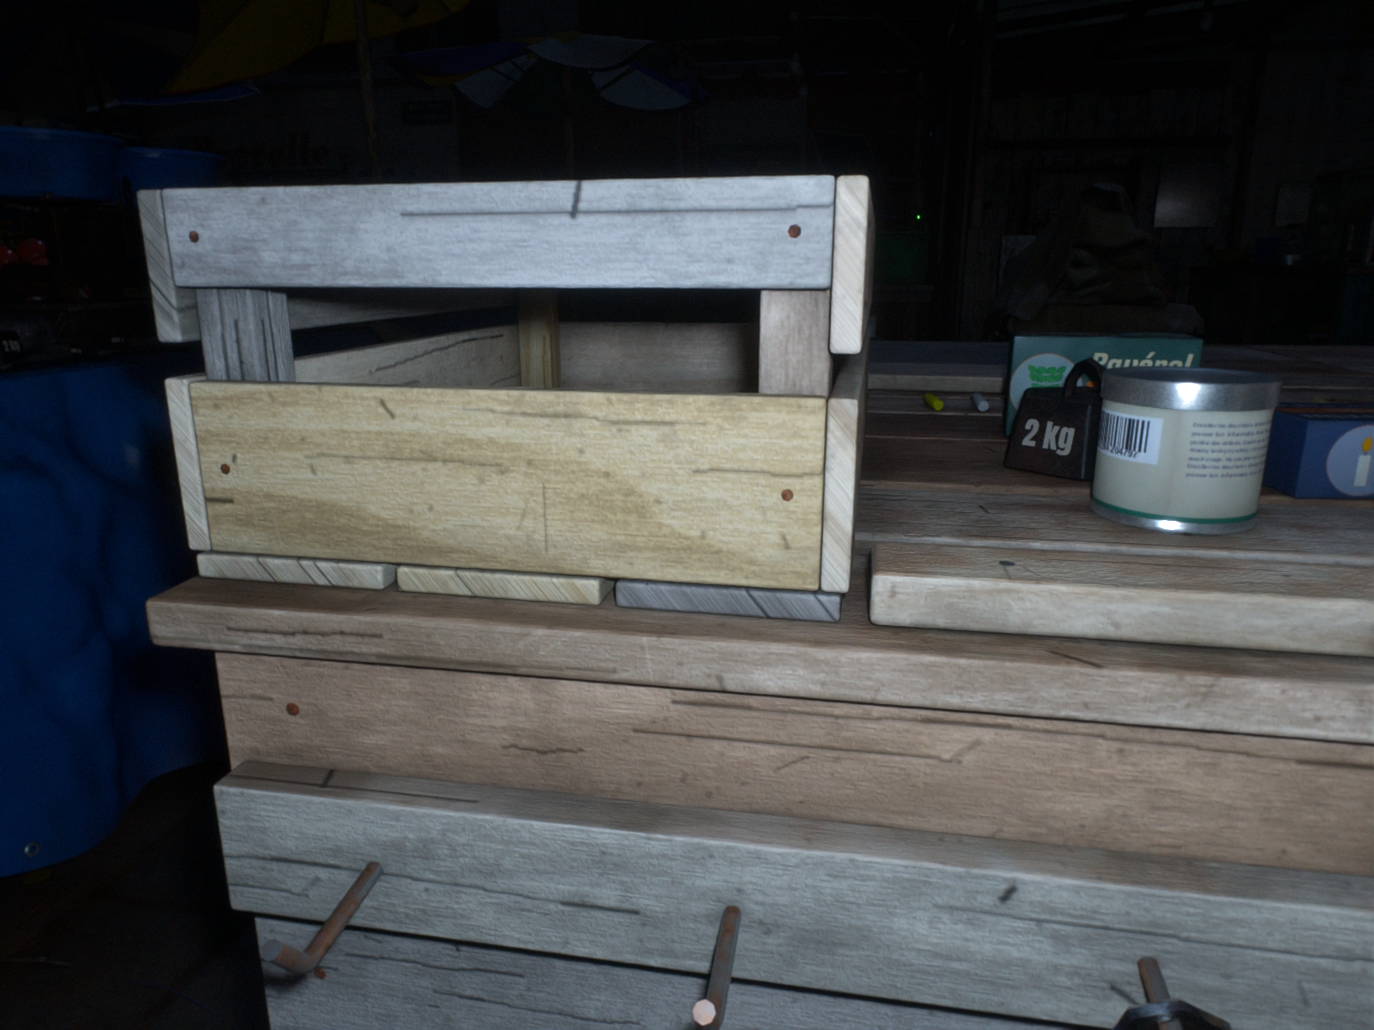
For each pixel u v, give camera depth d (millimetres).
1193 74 6443
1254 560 422
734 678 336
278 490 381
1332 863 323
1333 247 4283
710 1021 279
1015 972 332
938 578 334
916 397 954
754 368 717
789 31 4789
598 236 328
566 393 346
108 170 1932
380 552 379
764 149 7065
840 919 339
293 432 372
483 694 369
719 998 307
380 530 376
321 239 349
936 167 4733
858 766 347
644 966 392
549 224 330
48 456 1373
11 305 1877
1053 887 320
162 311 370
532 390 349
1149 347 681
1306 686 300
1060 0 5141
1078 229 2945
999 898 325
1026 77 6636
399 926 379
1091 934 322
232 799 378
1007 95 6687
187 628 375
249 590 385
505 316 3212
